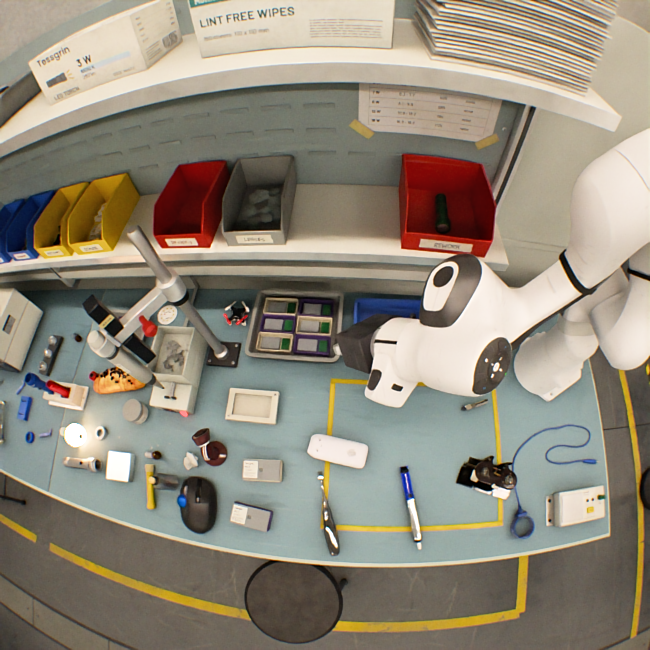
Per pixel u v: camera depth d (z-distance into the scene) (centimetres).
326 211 59.6
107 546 122.2
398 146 54.4
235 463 72.2
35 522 123.3
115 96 24.3
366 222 58.0
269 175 61.0
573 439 70.3
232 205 56.1
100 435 74.9
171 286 54.1
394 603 112.5
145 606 109.1
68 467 70.2
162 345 80.4
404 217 51.4
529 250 88.6
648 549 104.4
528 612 102.6
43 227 57.3
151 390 80.9
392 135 52.4
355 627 107.7
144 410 76.2
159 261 50.0
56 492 66.5
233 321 89.8
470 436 73.2
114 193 56.1
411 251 54.6
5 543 113.4
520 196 71.8
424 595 113.3
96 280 100.2
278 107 48.4
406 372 43.3
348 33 23.9
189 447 74.0
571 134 53.2
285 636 72.6
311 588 80.3
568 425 71.9
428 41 25.3
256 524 63.6
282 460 72.5
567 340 59.6
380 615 110.1
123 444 73.9
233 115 49.8
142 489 68.7
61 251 57.2
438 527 63.8
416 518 63.6
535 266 94.7
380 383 45.3
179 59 27.8
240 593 115.8
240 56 25.6
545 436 71.5
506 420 74.3
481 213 54.3
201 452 67.2
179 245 56.2
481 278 37.1
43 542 118.3
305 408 78.1
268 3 21.4
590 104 21.4
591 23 15.8
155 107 46.8
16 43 32.2
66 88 26.8
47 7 28.4
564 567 110.7
